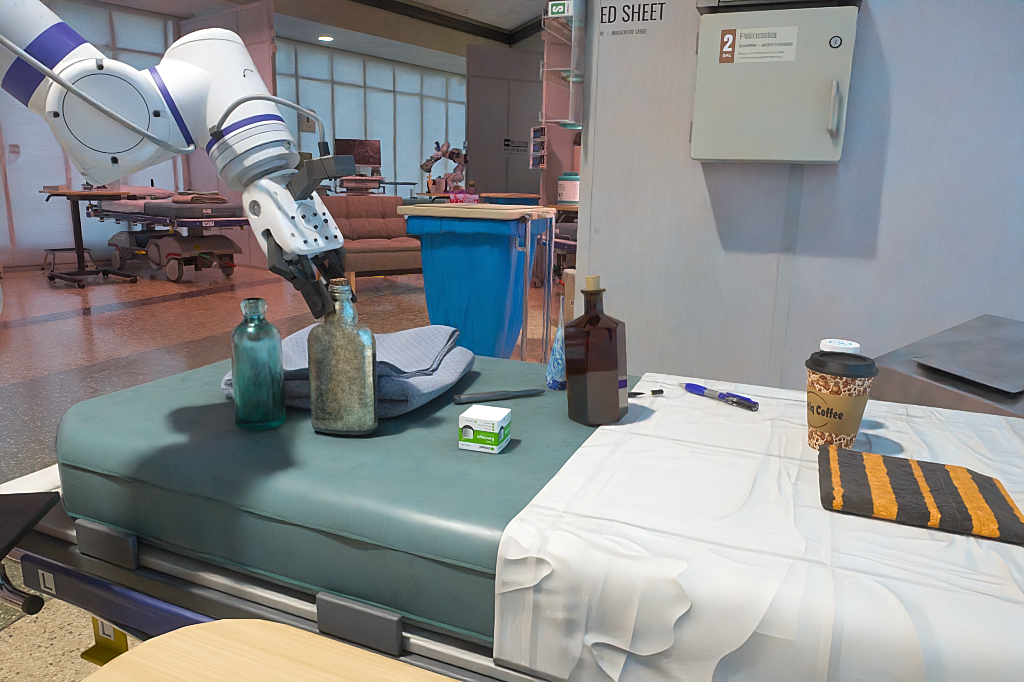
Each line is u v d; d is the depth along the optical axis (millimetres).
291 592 761
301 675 249
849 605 535
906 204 1705
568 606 608
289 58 9101
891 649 513
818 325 1839
